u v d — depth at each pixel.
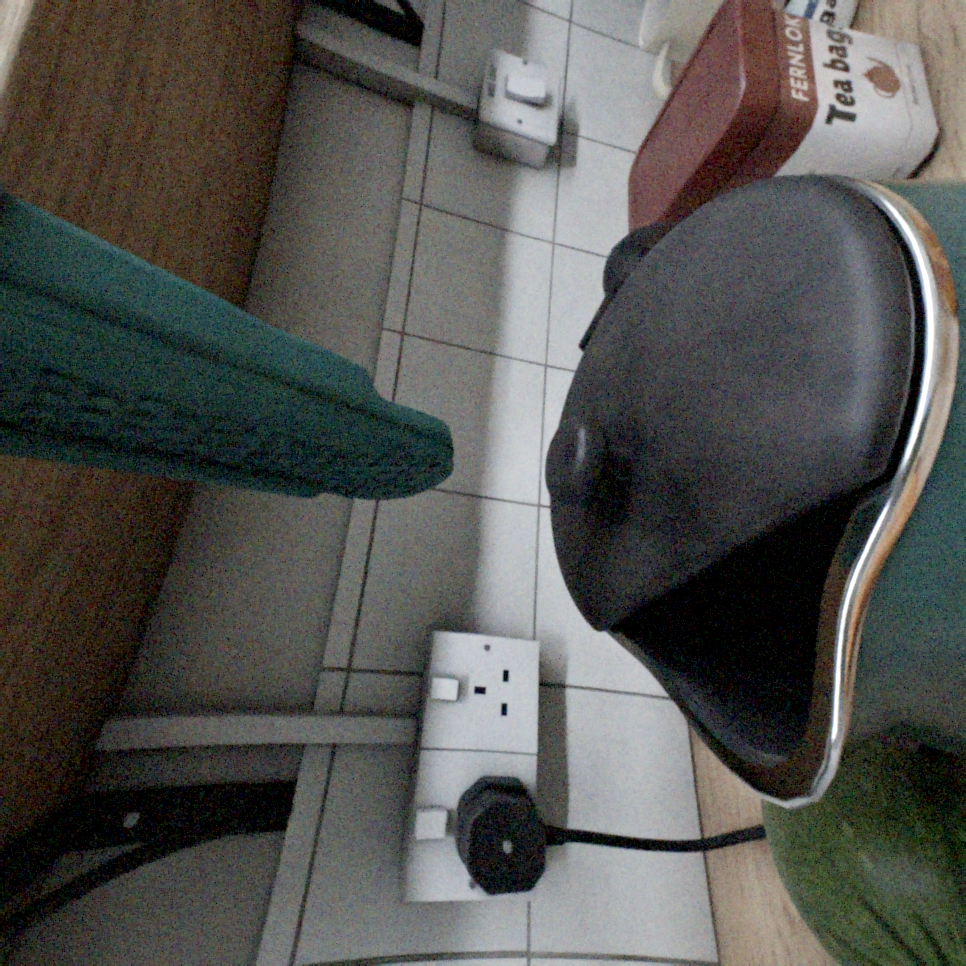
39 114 0.186
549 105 0.488
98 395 0.058
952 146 0.279
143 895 0.286
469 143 0.494
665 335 0.109
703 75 0.298
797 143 0.273
